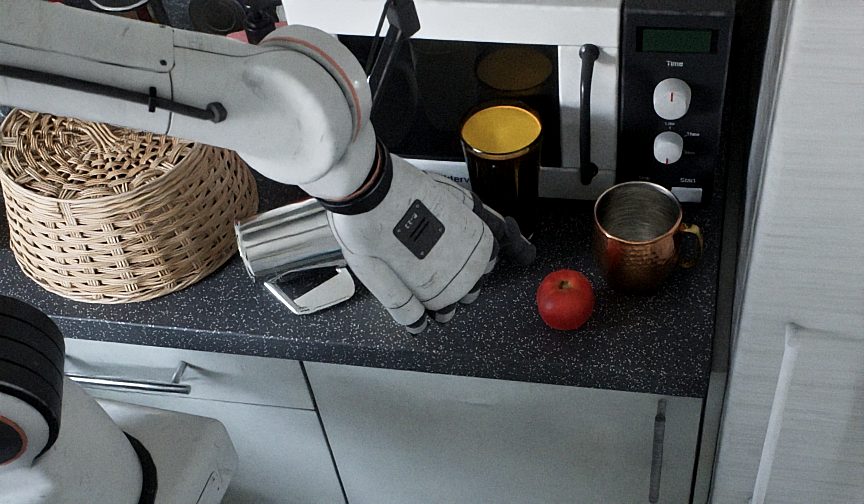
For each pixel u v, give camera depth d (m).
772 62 1.009
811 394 1.129
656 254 1.191
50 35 0.705
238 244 1.219
